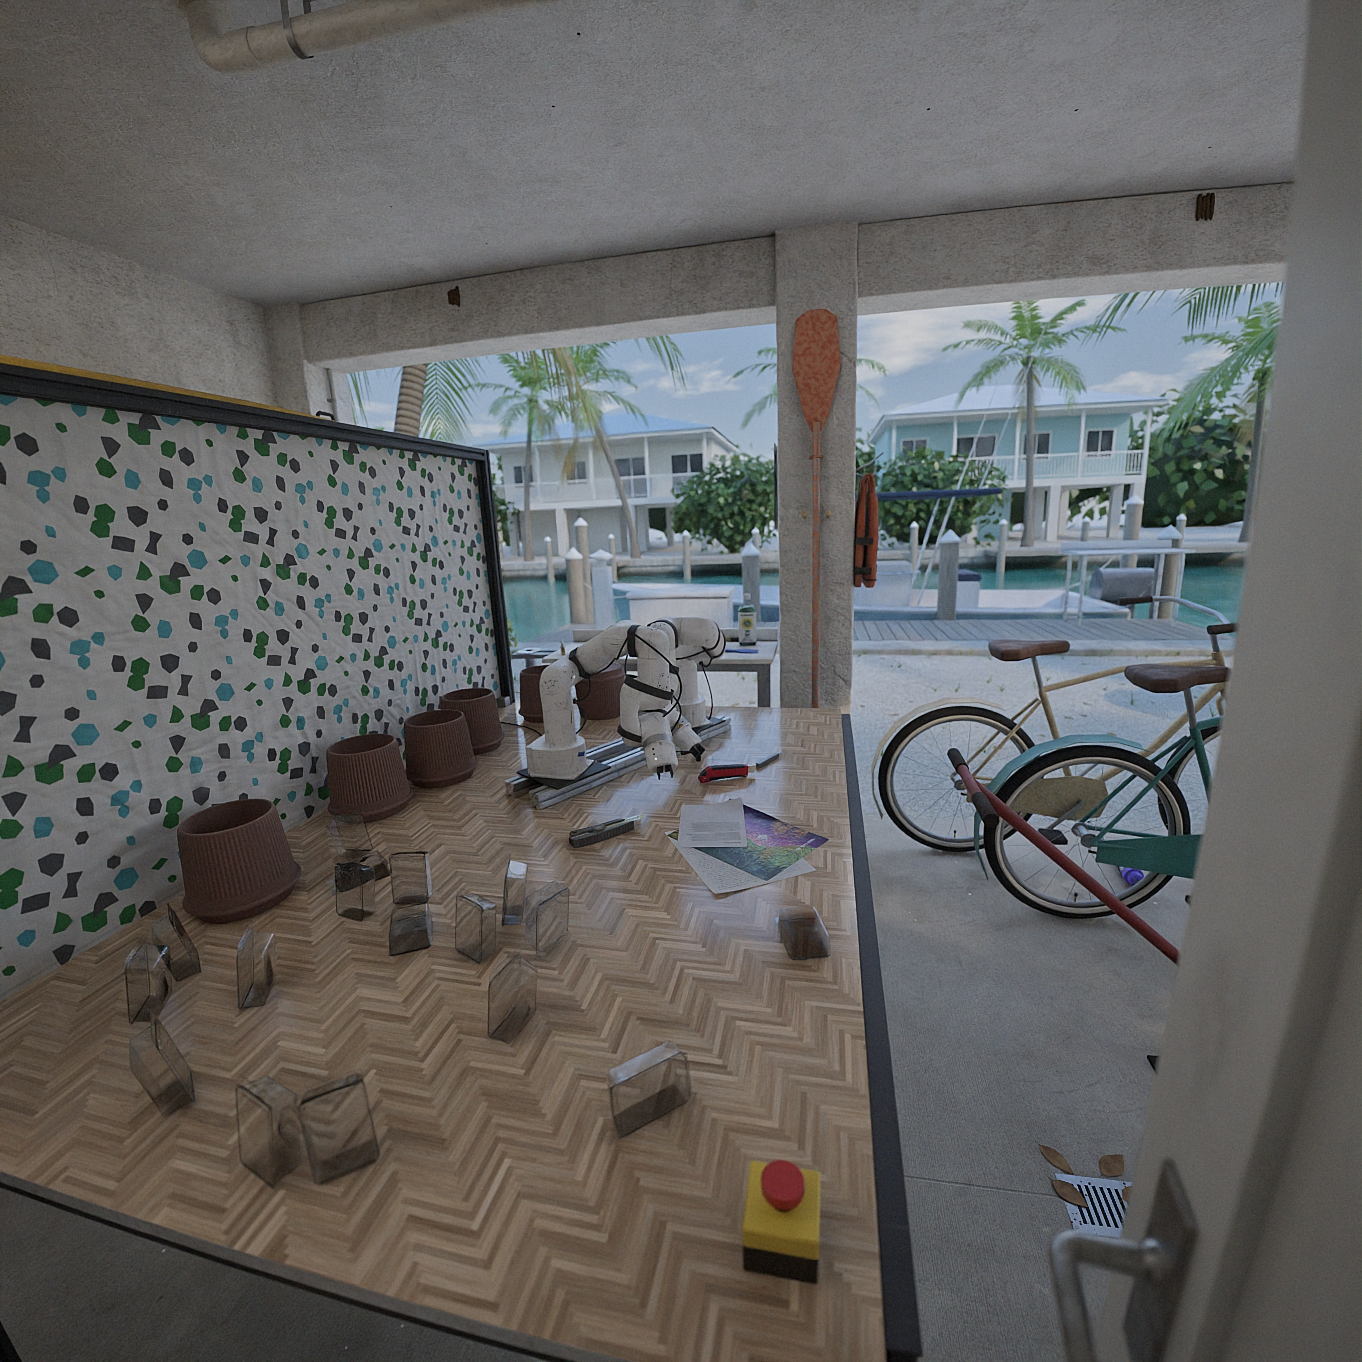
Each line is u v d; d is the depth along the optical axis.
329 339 2.741
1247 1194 0.283
